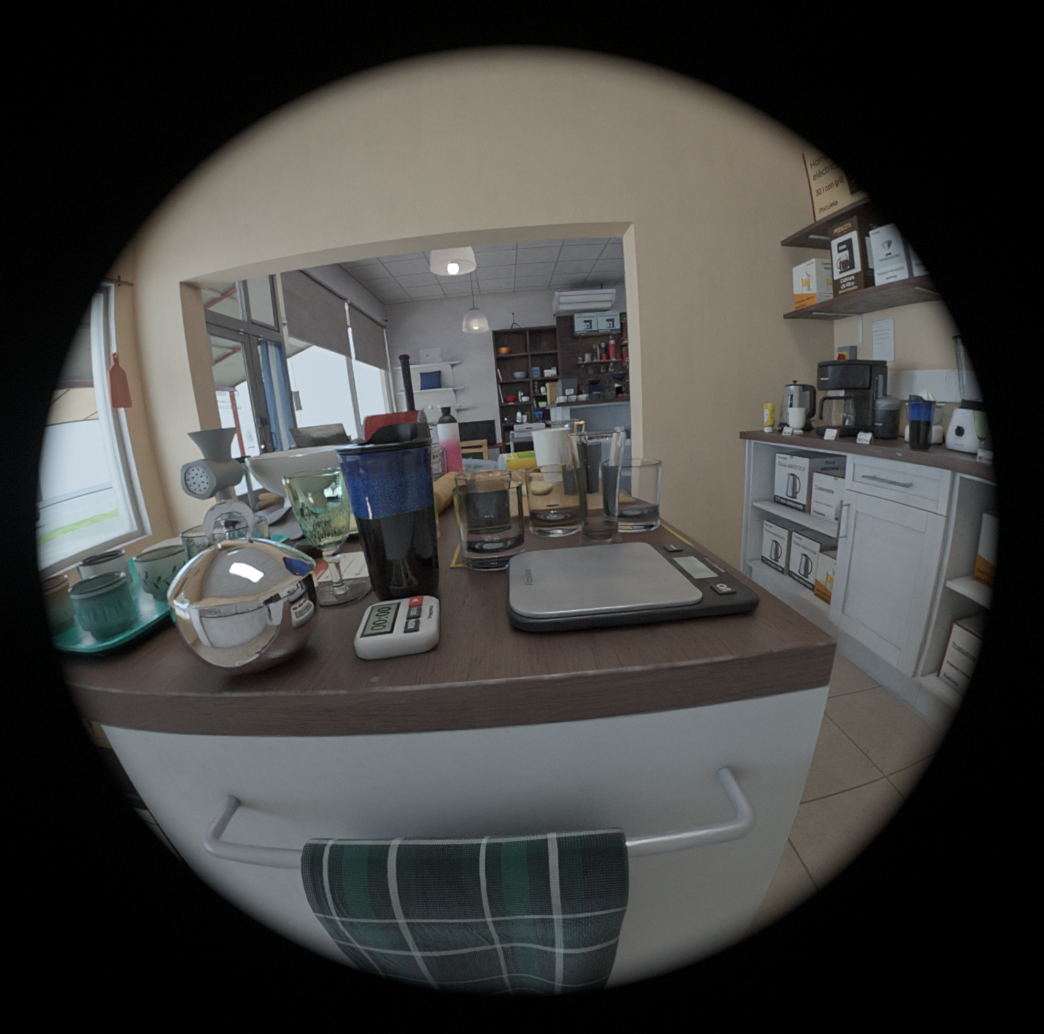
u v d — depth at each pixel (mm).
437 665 299
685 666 277
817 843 878
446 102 1737
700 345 2067
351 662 310
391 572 380
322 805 303
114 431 1893
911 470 1179
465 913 239
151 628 363
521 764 294
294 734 284
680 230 1922
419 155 1806
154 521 2106
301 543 582
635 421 2274
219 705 278
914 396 1111
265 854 250
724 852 329
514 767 295
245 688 281
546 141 1803
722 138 1794
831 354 2083
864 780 1026
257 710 279
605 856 243
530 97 1740
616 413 4446
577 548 466
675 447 2196
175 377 2031
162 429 2097
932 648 1151
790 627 302
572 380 4061
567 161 1831
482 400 7652
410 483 364
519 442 7539
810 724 295
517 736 288
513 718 283
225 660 270
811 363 2095
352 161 1800
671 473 2231
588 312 7263
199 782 298
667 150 1818
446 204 1873
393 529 368
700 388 2121
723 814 316
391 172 1823
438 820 308
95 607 343
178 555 456
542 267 6026
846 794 999
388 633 316
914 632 1193
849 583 1517
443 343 7385
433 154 1807
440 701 279
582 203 1885
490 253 5307
